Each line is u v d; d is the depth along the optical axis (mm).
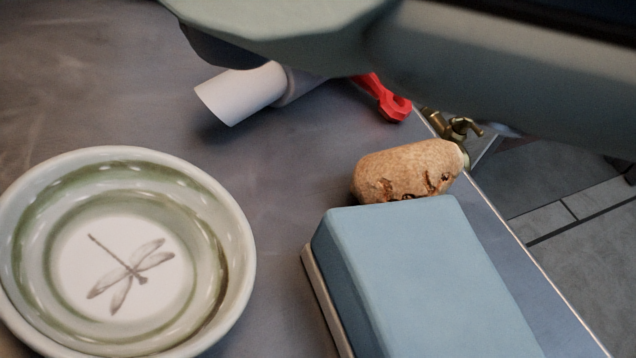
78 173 256
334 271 263
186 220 267
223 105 294
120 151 262
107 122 300
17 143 277
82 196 257
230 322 231
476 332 249
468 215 343
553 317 318
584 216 1843
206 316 240
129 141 298
